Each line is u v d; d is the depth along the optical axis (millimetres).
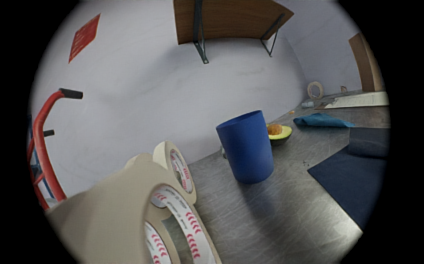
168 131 310
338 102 149
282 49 399
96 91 226
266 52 371
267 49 367
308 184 65
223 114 343
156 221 60
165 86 296
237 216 81
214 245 55
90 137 233
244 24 244
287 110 415
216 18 201
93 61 196
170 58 288
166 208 106
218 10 166
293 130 199
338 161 52
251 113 154
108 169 262
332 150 71
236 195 113
